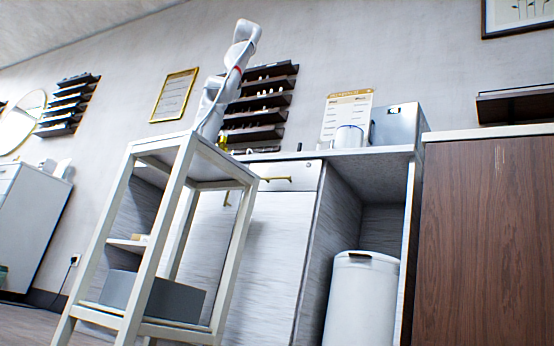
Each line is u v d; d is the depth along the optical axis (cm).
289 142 207.7
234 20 285.4
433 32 192.3
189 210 139.3
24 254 261.9
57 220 281.6
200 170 131.3
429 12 199.0
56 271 261.0
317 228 128.5
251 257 132.1
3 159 384.8
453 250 88.6
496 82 164.8
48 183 276.6
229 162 118.0
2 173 267.9
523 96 139.7
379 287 116.2
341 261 124.7
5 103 447.9
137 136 282.4
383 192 153.7
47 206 275.7
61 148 333.4
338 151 131.8
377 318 112.9
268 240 131.7
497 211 87.5
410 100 182.0
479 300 81.8
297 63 231.4
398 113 143.8
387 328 112.9
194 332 103.0
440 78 179.1
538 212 83.4
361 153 127.0
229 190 145.7
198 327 106.0
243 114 220.1
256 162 149.8
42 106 386.2
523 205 85.4
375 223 163.1
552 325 74.1
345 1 234.4
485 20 178.1
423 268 90.2
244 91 235.4
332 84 210.4
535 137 90.3
